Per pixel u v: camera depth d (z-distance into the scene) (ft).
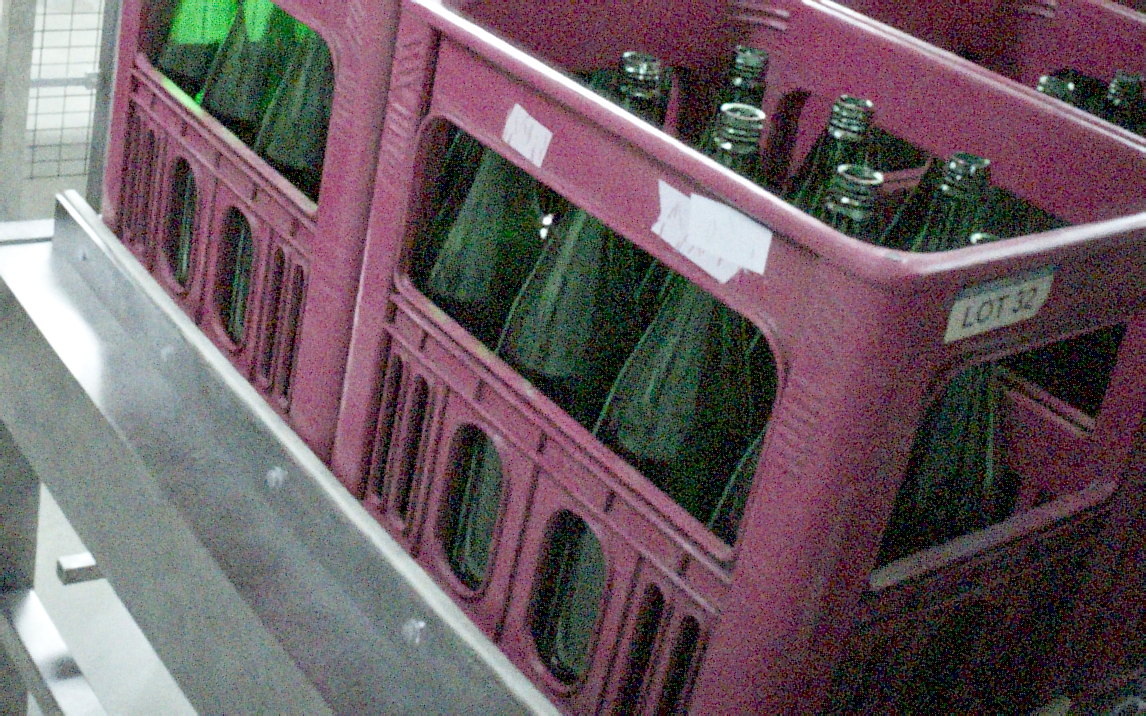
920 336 2.154
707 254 2.437
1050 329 2.383
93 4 14.104
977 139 3.084
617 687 2.604
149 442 3.680
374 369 3.252
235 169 3.817
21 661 4.636
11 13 8.371
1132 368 2.746
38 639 4.657
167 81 4.148
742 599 2.330
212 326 3.947
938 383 2.231
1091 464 2.823
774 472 2.278
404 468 3.202
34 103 11.604
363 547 3.159
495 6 3.246
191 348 3.847
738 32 3.588
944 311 2.165
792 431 2.248
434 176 3.301
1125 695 3.017
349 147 3.315
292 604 3.160
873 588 2.323
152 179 4.208
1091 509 2.647
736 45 3.596
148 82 4.206
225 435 3.686
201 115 3.945
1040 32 4.069
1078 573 2.718
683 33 3.523
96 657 5.945
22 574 4.884
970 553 2.443
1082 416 2.935
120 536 3.683
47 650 4.613
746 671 2.318
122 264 4.237
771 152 3.614
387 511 3.258
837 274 2.177
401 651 3.041
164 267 4.172
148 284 4.114
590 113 2.641
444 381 3.037
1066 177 2.897
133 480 3.601
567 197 2.707
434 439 3.081
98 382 3.910
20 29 8.420
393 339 3.227
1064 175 2.901
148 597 3.553
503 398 2.905
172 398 3.888
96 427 3.786
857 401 2.163
